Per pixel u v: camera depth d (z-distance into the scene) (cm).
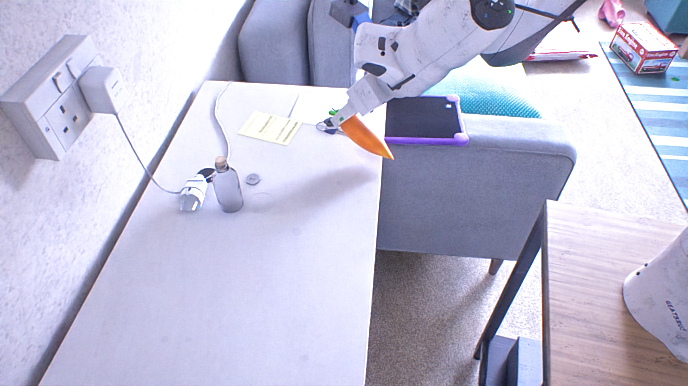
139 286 65.1
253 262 67.8
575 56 239.7
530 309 147.8
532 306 148.5
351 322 61.3
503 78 136.5
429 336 141.7
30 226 55.5
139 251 69.2
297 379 56.2
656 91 227.8
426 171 117.3
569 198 180.2
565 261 78.9
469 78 136.3
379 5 196.7
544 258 81.8
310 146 85.1
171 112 90.2
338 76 120.8
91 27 63.9
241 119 90.6
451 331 142.8
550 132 114.2
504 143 112.2
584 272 77.4
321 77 121.7
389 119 115.1
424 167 116.4
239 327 60.9
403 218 131.7
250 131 88.0
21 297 55.0
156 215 74.0
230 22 119.2
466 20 52.7
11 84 51.1
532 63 246.3
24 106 49.3
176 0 88.4
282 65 116.6
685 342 67.7
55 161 58.9
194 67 99.3
